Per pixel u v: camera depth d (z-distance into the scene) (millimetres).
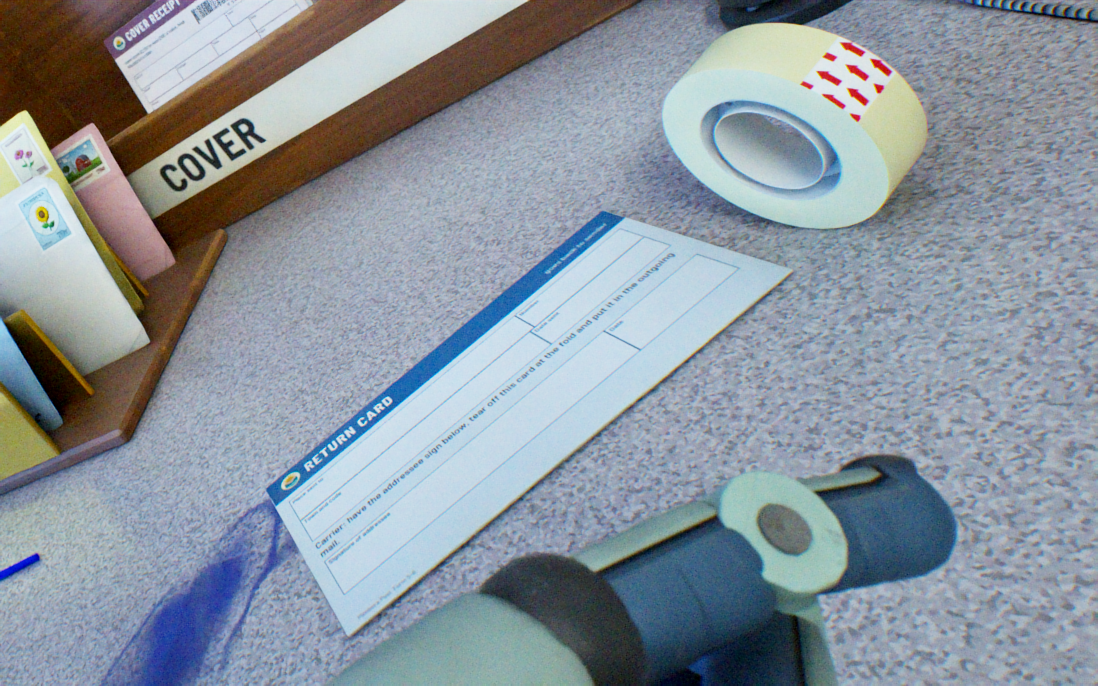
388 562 276
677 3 444
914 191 258
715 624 114
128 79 709
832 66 245
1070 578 166
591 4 478
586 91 434
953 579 177
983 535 180
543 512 255
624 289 303
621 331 288
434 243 414
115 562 379
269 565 312
